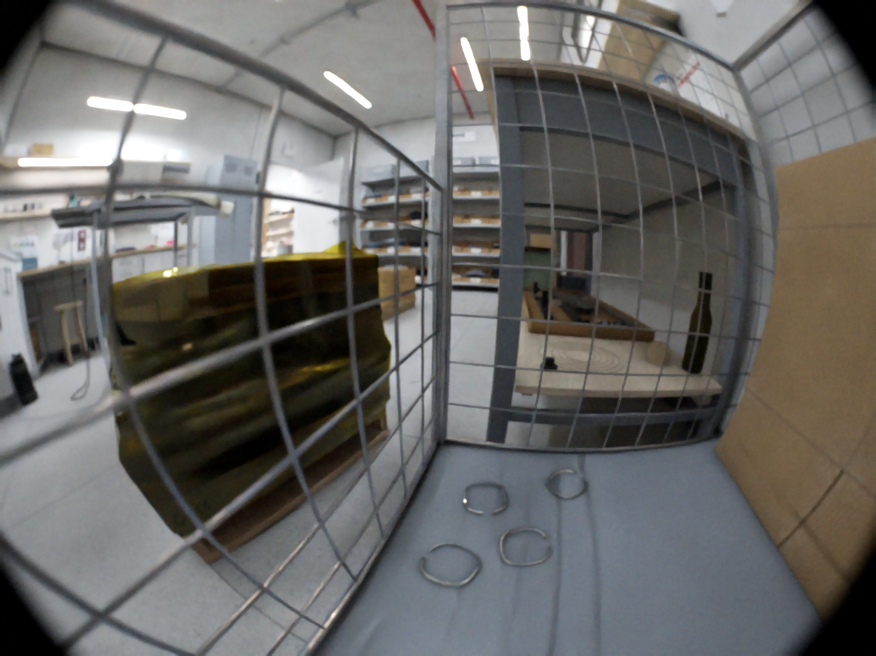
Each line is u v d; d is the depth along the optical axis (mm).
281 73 69
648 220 933
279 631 113
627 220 1066
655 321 919
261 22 789
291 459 117
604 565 157
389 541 238
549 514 266
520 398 886
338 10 964
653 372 504
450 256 378
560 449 389
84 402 302
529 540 229
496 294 3589
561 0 716
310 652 62
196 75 1030
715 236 440
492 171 3350
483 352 1357
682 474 244
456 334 1677
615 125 335
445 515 285
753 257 270
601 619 84
